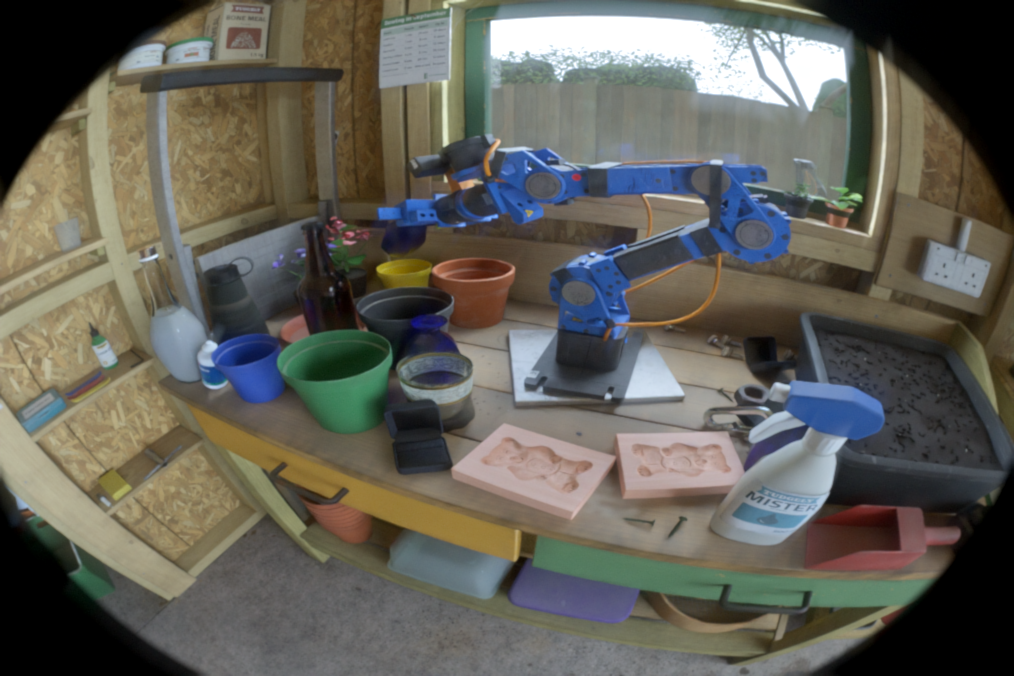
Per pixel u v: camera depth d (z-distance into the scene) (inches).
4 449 17.37
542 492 16.90
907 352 21.54
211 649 27.13
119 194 26.22
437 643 33.50
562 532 15.77
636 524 15.94
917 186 18.56
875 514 13.08
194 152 31.30
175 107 26.54
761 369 24.51
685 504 16.74
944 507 12.55
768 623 26.46
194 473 41.15
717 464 18.06
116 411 31.38
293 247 33.98
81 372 27.37
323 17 27.44
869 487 13.82
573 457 18.77
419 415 19.93
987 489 10.70
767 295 27.53
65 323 25.10
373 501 21.60
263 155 38.19
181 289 25.47
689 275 29.08
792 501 12.14
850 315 25.50
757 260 18.07
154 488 35.76
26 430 20.03
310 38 29.48
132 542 29.11
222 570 39.09
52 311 23.61
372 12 26.18
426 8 22.71
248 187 39.13
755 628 26.35
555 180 19.51
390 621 35.92
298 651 30.04
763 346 26.73
